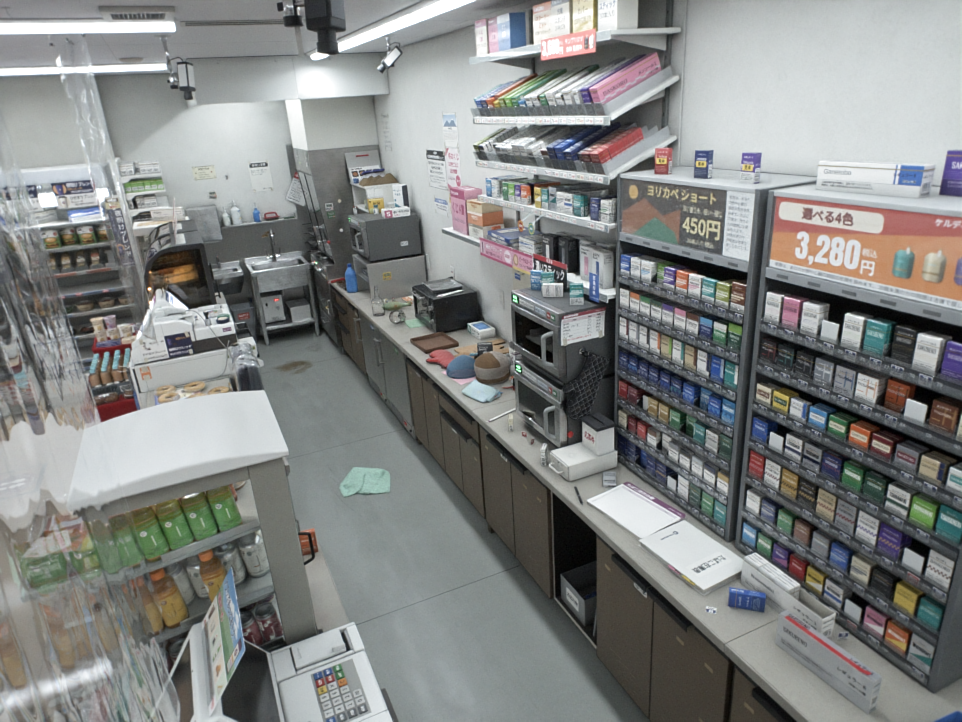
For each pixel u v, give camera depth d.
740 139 2.287
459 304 4.587
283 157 6.897
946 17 1.640
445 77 4.429
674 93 2.528
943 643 1.666
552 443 3.026
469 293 4.593
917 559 1.685
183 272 4.666
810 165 2.061
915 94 1.740
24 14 2.578
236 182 6.785
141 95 6.220
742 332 2.056
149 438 1.669
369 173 5.934
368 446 4.794
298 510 4.084
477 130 4.153
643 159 2.514
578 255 3.041
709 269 2.430
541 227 3.671
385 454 4.668
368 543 3.730
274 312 7.035
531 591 3.286
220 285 6.741
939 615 1.663
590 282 2.730
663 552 2.264
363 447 4.785
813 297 2.044
